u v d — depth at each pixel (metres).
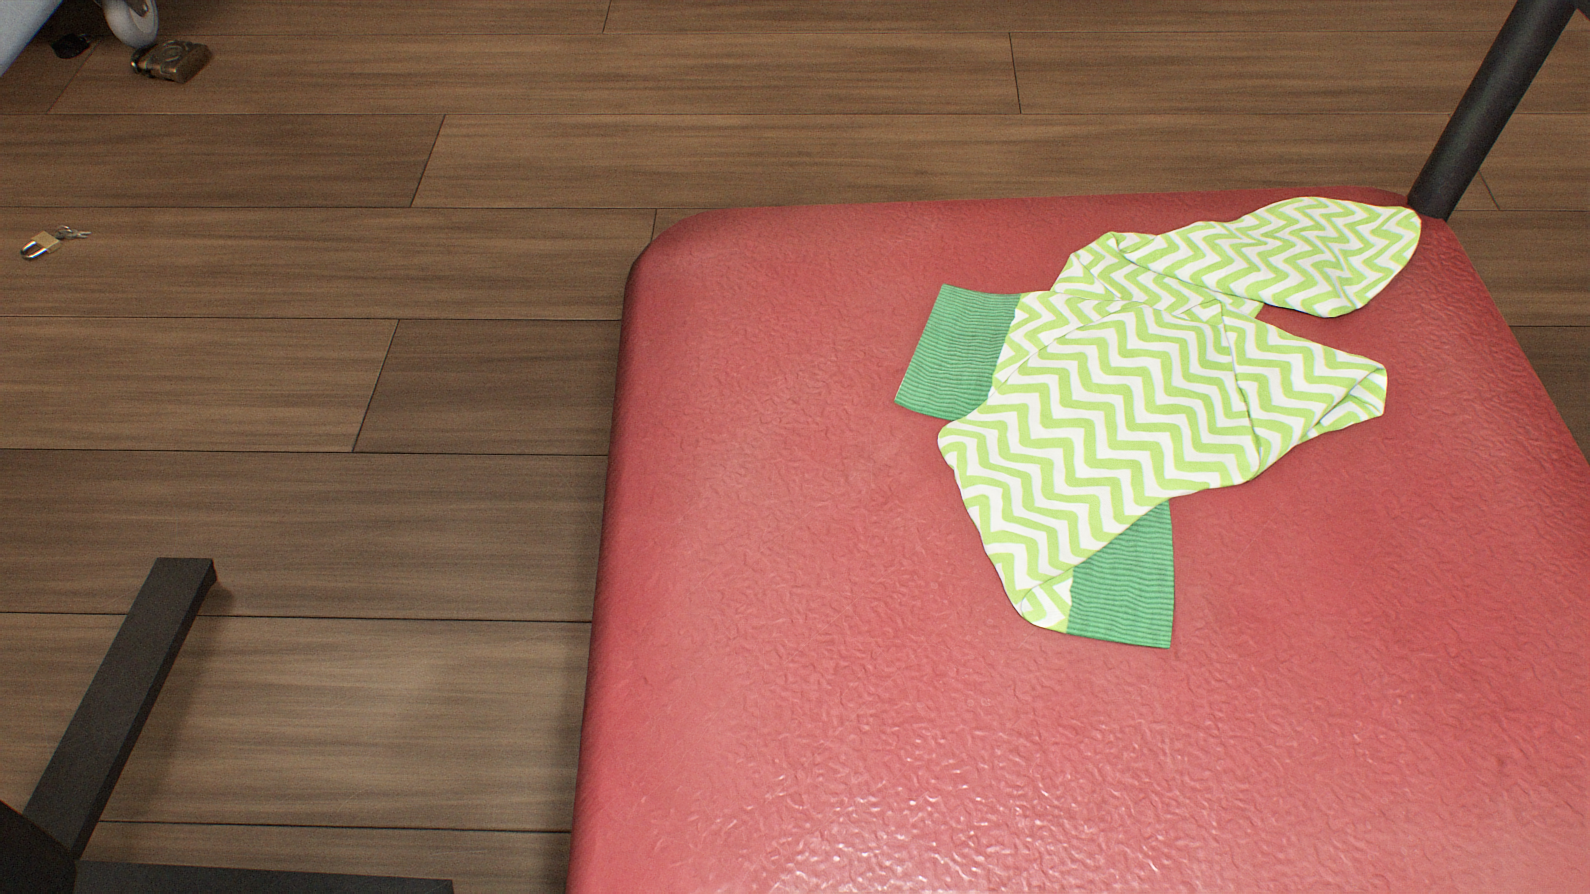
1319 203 0.565
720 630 0.425
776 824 0.378
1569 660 0.409
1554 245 1.256
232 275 1.277
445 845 0.870
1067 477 0.457
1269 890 0.362
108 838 0.879
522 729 0.928
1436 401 0.485
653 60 1.521
